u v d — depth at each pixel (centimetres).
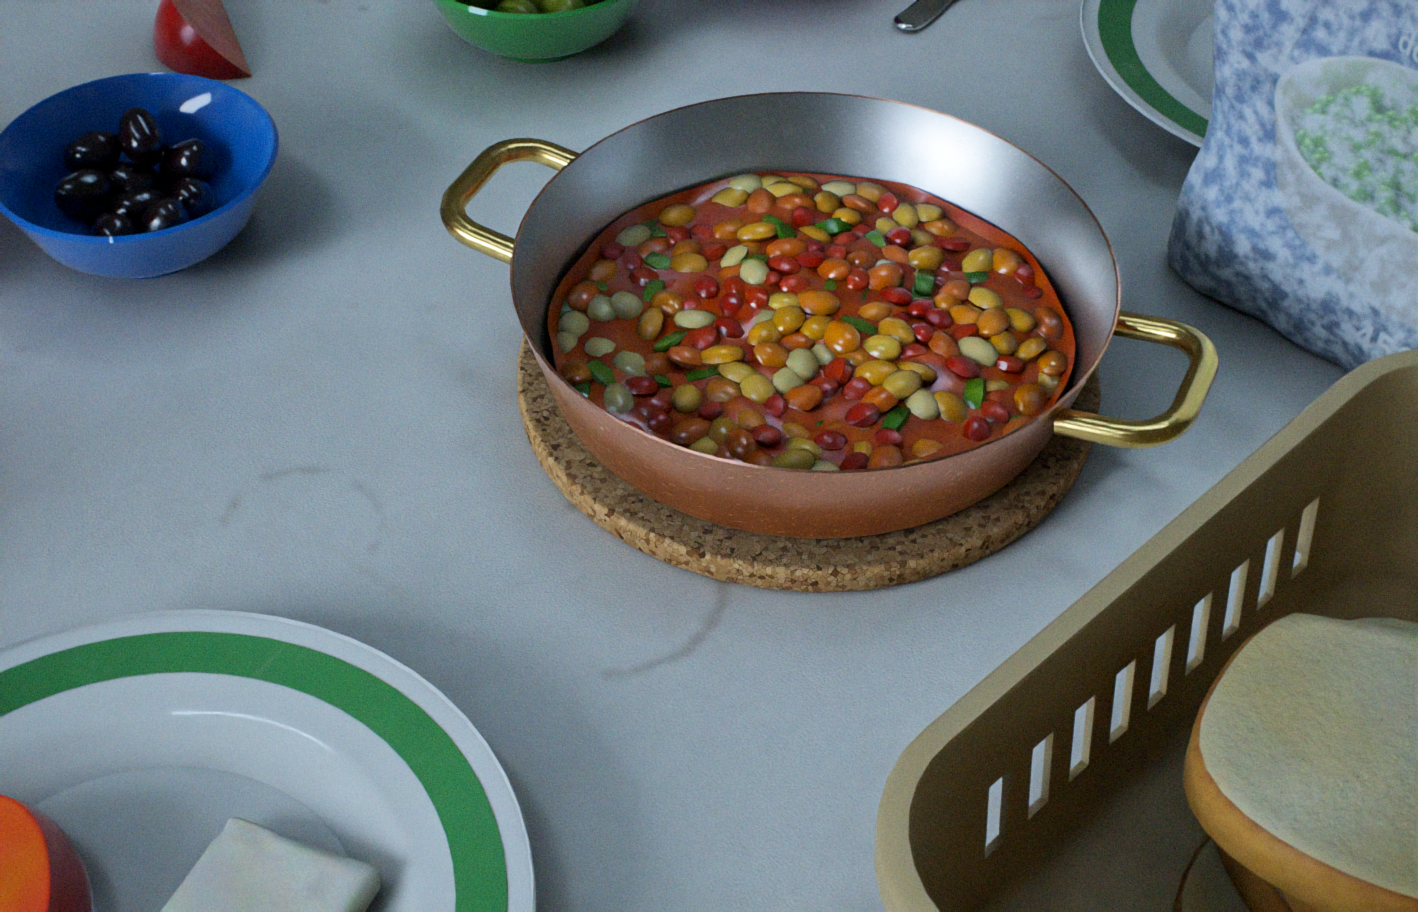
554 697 55.0
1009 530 58.4
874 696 55.0
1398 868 43.3
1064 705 47.8
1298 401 63.6
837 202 67.1
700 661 55.9
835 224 66.0
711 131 67.4
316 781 51.9
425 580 58.1
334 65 77.2
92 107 70.0
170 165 69.1
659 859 51.2
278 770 52.3
